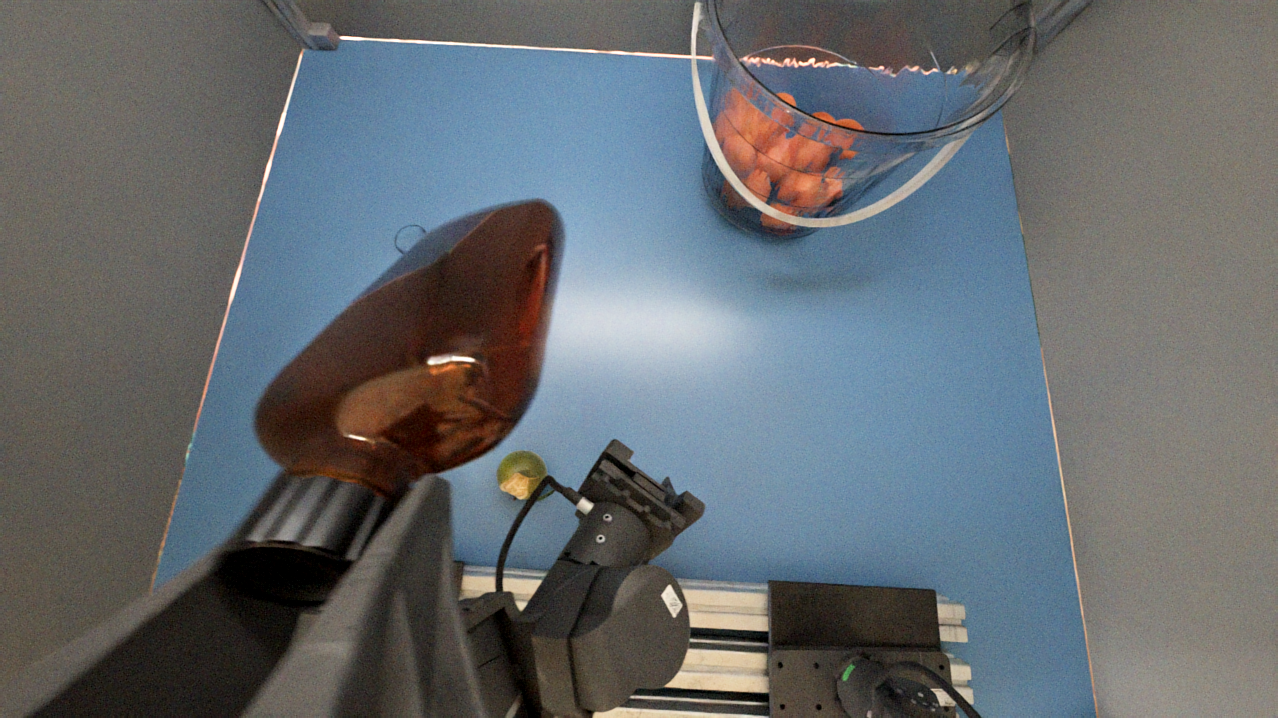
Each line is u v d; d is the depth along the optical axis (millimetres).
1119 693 460
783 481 534
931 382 564
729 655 454
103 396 442
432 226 606
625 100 658
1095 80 524
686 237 607
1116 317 487
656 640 213
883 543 519
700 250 603
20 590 386
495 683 216
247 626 94
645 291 588
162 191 486
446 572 108
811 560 514
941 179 633
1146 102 469
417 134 640
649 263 597
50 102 387
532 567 508
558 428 545
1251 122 384
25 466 386
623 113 652
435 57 672
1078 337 529
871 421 552
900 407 556
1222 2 408
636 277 592
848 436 547
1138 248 469
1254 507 369
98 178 427
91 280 426
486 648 220
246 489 524
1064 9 543
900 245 608
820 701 431
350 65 667
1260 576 363
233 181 572
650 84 665
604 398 554
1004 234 614
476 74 665
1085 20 540
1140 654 444
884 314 584
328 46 665
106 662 69
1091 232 520
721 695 476
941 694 434
